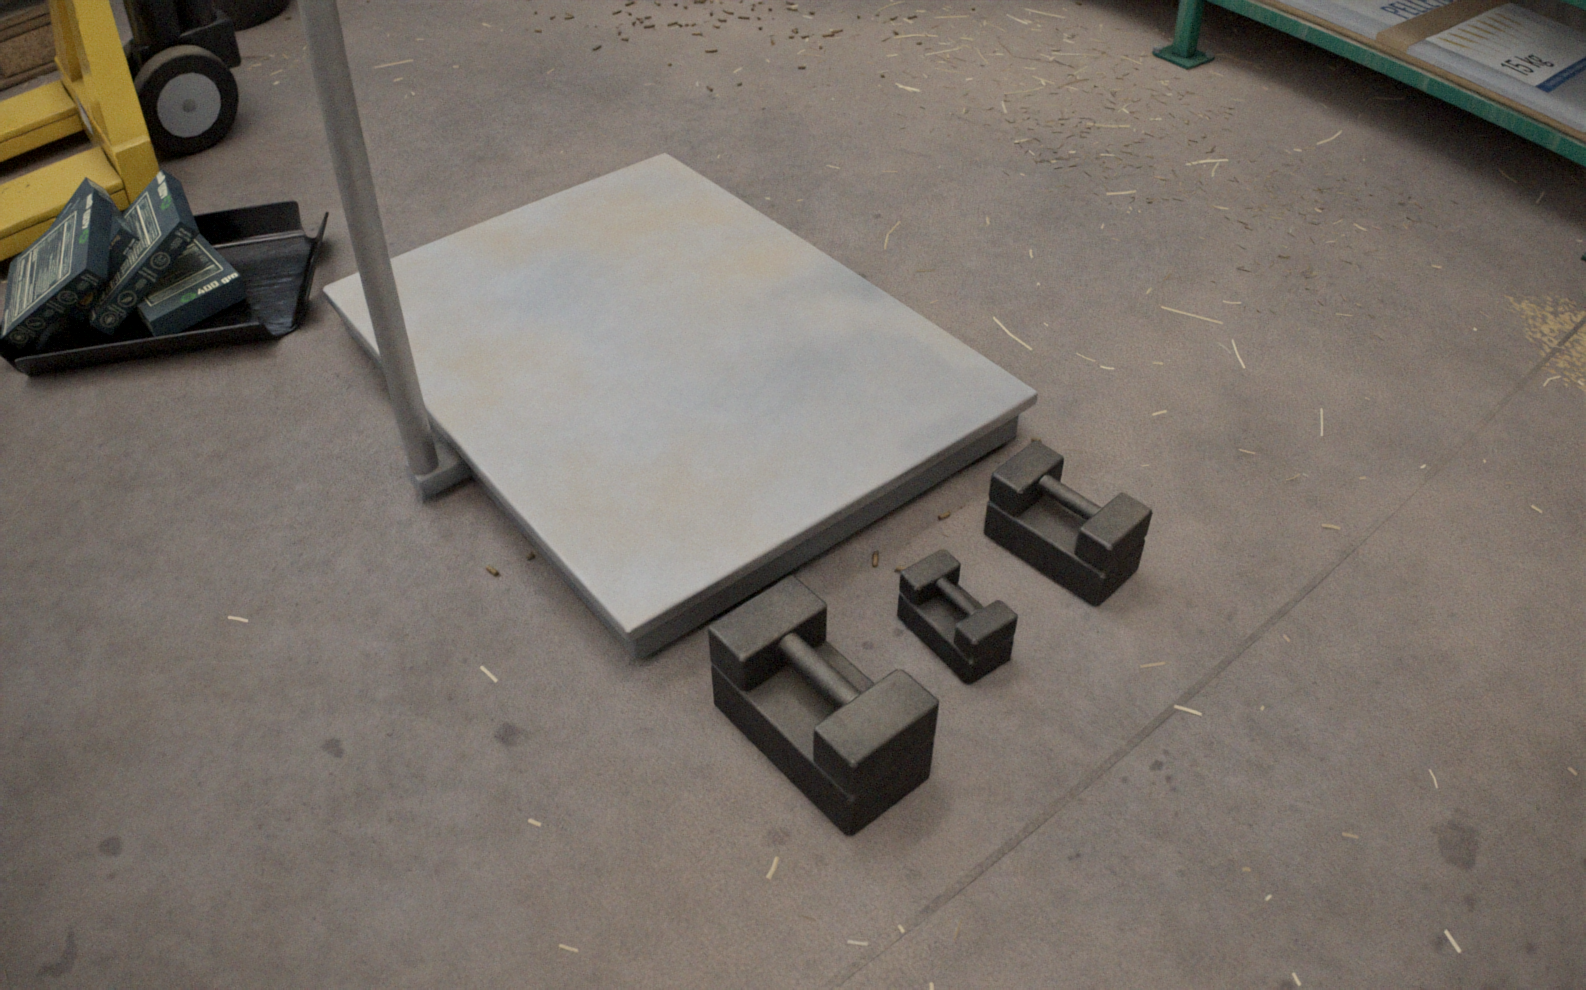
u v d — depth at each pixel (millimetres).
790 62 2109
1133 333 1498
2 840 942
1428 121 1999
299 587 1179
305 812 984
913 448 1221
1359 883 928
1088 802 998
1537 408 1392
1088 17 2296
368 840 966
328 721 1057
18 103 1913
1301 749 1031
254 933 896
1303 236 1683
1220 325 1513
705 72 2078
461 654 1119
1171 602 1165
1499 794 984
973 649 1059
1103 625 1145
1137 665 1108
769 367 1321
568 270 1467
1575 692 1064
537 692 1087
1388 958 875
